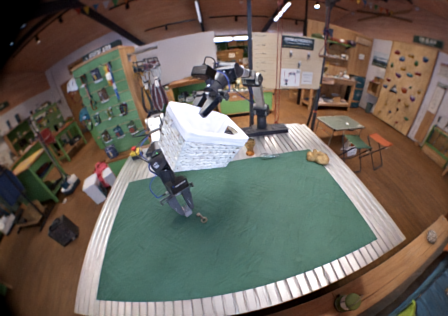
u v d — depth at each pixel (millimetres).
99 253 426
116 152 1269
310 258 478
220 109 3007
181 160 377
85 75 703
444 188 1718
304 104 3980
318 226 565
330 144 2467
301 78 1728
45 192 1222
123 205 614
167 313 334
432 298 514
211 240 524
